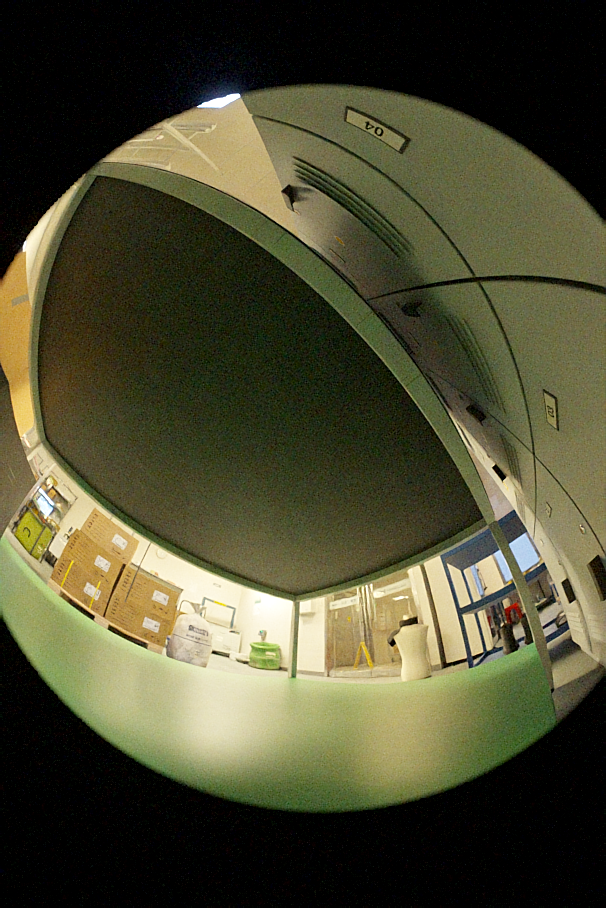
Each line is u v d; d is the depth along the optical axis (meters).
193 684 0.259
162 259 0.218
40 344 0.210
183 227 0.187
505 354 0.221
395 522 0.651
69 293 0.174
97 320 0.253
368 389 0.391
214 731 0.080
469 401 0.580
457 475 0.528
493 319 0.190
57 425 0.411
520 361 0.195
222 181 0.782
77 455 0.503
